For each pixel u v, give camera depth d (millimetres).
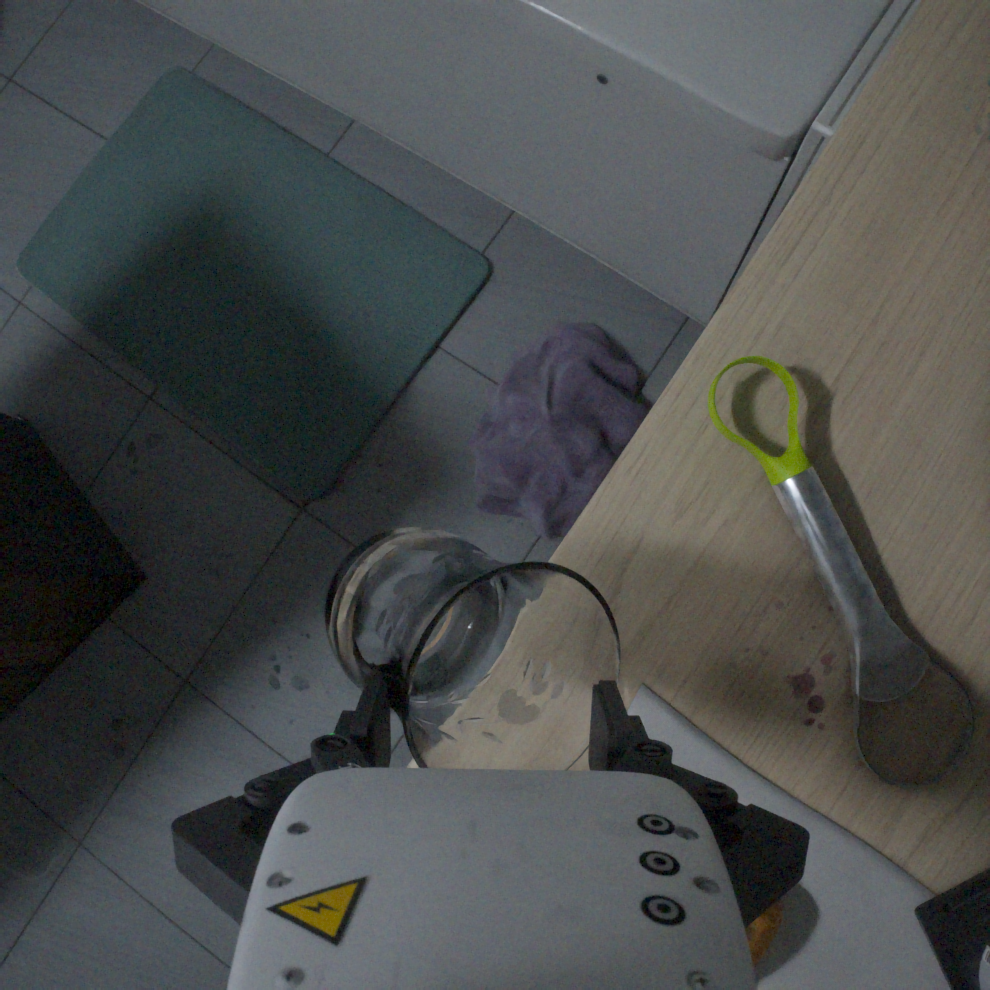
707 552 398
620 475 406
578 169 992
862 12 694
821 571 376
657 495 403
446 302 1270
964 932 355
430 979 120
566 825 167
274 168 1320
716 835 202
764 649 390
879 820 376
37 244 1348
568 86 837
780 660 389
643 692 392
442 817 169
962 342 398
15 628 1059
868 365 401
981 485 389
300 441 1261
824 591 391
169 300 1308
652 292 1250
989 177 406
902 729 380
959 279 402
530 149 1019
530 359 1211
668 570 398
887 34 665
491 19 804
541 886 144
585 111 862
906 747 379
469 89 968
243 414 1275
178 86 1359
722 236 925
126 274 1322
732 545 397
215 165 1331
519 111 947
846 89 661
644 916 138
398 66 1020
